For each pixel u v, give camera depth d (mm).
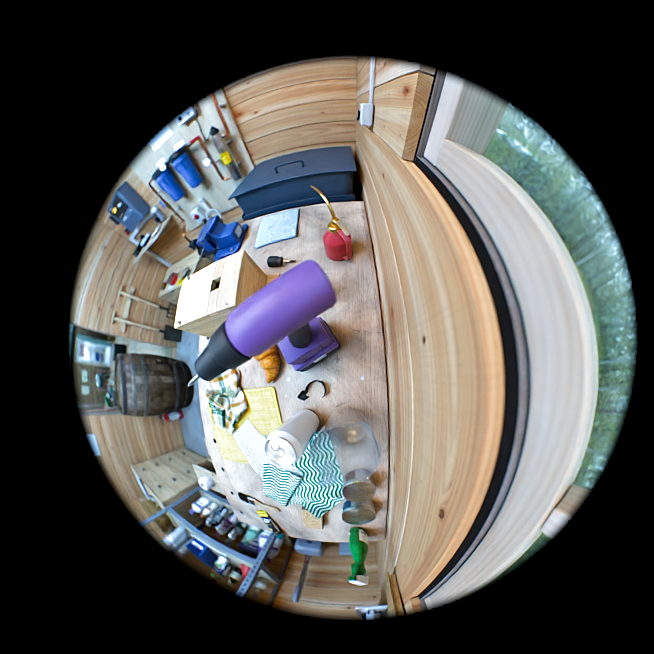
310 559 348
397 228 213
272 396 358
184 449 926
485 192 61
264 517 262
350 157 405
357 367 377
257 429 340
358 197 703
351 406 360
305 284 129
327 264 428
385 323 383
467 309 94
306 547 387
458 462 88
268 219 458
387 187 210
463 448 87
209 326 309
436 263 127
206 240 341
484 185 58
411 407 216
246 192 374
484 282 87
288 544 453
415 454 182
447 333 124
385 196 235
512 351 69
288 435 206
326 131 362
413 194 132
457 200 89
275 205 495
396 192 178
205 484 500
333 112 236
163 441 701
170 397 803
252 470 315
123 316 431
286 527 265
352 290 412
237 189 380
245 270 291
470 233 90
